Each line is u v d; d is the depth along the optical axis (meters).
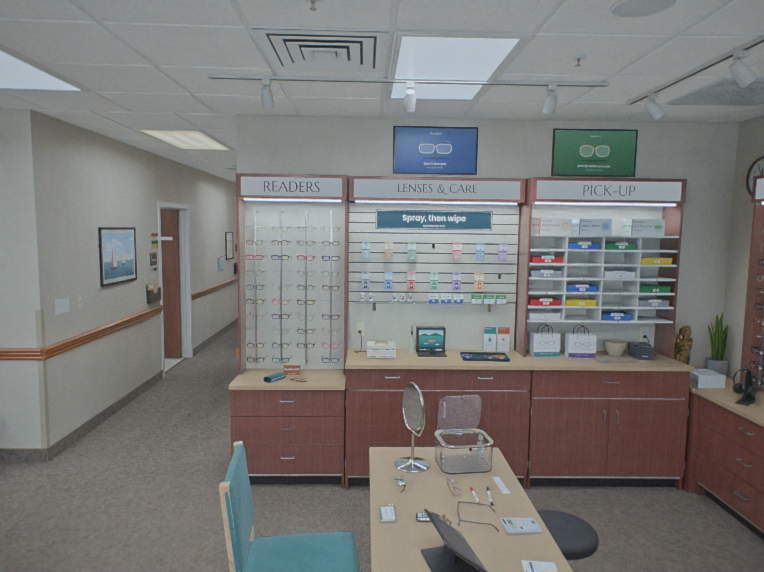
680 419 3.928
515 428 3.902
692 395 3.920
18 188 4.134
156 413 5.488
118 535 3.326
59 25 2.352
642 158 4.241
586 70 2.883
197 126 4.667
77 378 4.780
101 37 2.489
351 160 4.180
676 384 3.901
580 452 3.933
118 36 2.494
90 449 4.593
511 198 4.051
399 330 4.290
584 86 3.125
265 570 2.206
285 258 4.050
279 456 3.905
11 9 2.192
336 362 4.142
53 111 4.124
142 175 6.108
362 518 3.545
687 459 3.976
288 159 4.166
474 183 4.032
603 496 3.892
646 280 4.055
